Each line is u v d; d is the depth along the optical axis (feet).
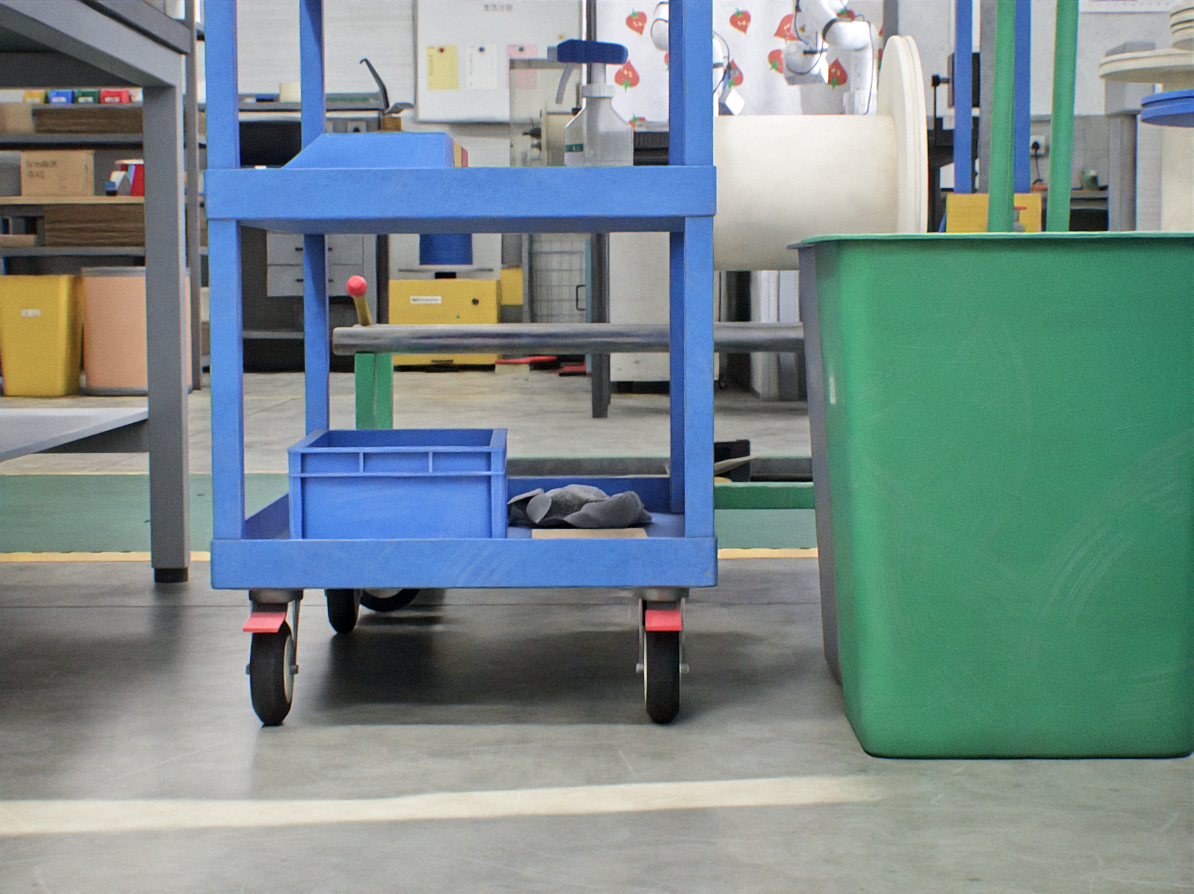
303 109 9.284
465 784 6.455
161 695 7.888
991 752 6.732
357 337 10.074
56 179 36.470
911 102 9.835
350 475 7.361
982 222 20.561
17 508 14.385
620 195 7.134
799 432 21.403
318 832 5.901
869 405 6.619
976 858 5.591
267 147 38.177
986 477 6.633
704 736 7.114
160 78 10.324
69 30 8.532
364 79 38.266
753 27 26.407
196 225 30.565
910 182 9.762
